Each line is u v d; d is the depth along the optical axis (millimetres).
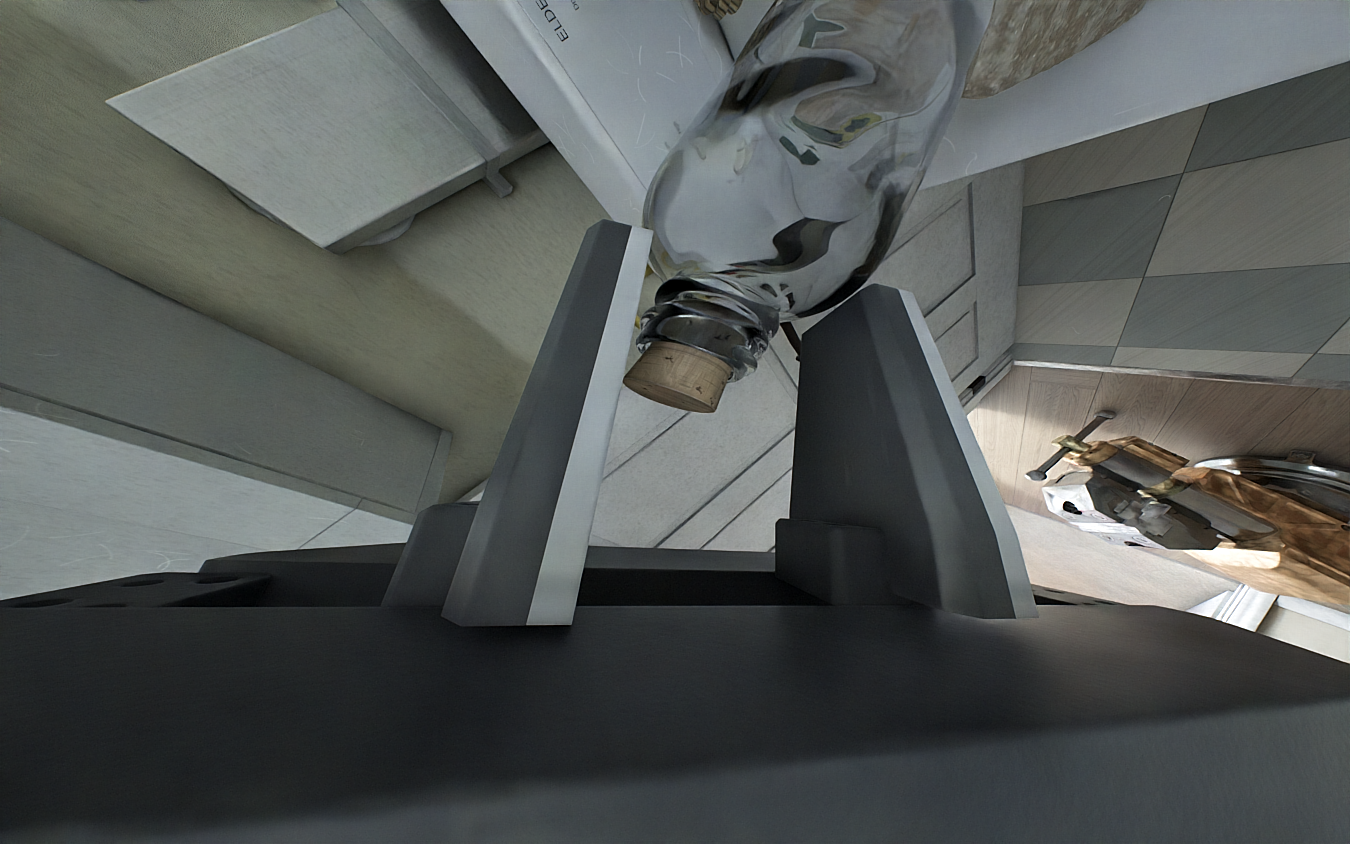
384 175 343
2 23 261
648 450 601
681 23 290
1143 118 207
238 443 233
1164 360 1000
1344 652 1311
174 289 350
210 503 211
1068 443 1198
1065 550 2327
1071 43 163
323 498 240
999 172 781
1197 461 1203
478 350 507
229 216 348
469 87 347
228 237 353
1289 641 1383
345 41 299
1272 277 741
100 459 182
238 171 299
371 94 318
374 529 263
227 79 278
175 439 206
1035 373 1301
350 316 423
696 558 57
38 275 254
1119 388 1152
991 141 256
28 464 171
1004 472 1984
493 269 476
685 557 58
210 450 215
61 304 243
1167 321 918
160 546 213
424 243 430
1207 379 975
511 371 542
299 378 372
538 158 452
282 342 403
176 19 293
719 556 61
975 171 277
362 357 445
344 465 287
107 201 312
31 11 264
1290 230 675
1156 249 814
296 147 309
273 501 226
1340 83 532
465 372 510
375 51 309
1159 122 662
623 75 300
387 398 476
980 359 1145
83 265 302
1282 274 729
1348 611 1349
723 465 717
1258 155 627
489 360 520
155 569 216
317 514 241
